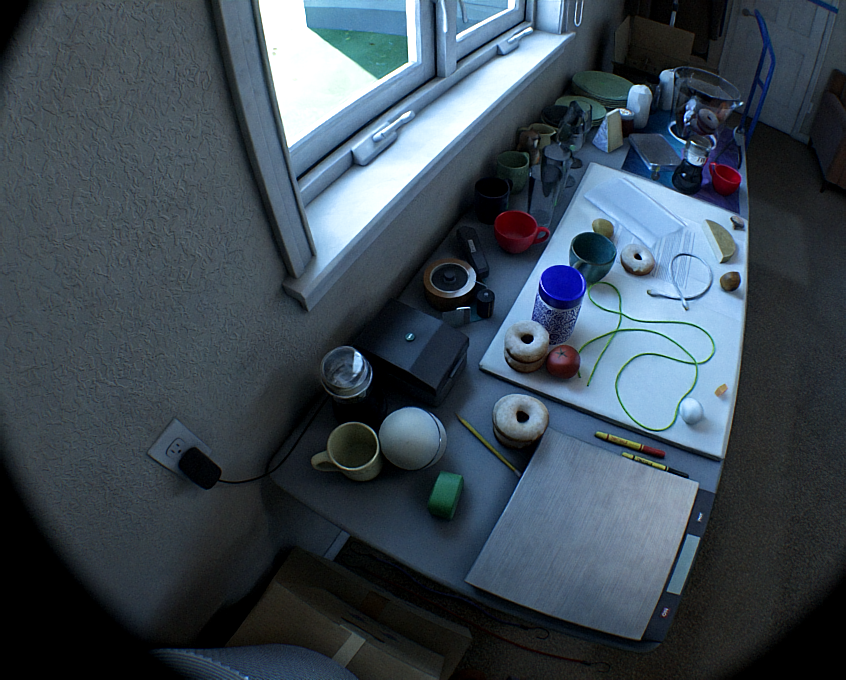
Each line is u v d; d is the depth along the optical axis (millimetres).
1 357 232
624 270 1006
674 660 854
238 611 728
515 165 1229
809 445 1337
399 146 865
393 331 792
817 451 1310
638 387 799
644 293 959
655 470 653
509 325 905
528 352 786
